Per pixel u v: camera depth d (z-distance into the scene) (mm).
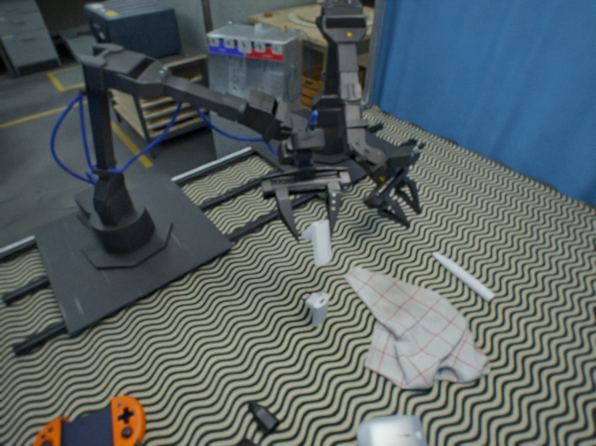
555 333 692
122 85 556
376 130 1292
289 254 857
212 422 581
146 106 2275
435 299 734
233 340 692
